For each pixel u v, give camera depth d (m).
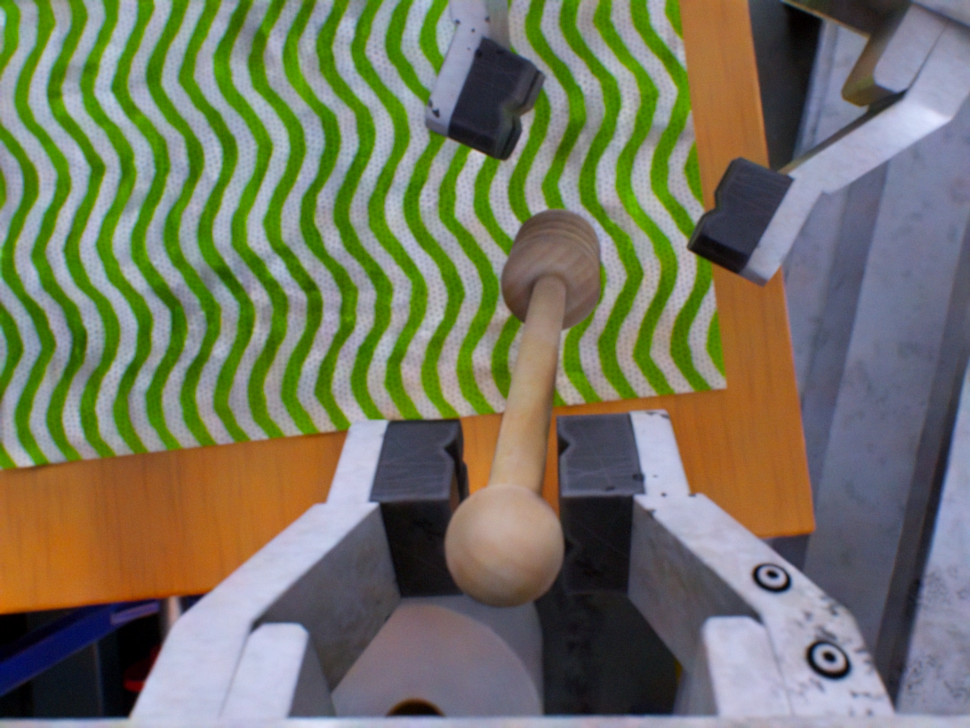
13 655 0.525
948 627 0.451
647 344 0.283
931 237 0.800
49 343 0.299
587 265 0.141
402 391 0.289
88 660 1.005
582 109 0.287
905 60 0.108
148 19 0.301
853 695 0.058
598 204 0.286
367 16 0.294
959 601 0.451
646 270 0.284
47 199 0.301
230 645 0.066
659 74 0.286
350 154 0.293
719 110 0.285
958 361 0.468
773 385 0.280
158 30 0.300
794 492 0.278
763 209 0.119
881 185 0.811
